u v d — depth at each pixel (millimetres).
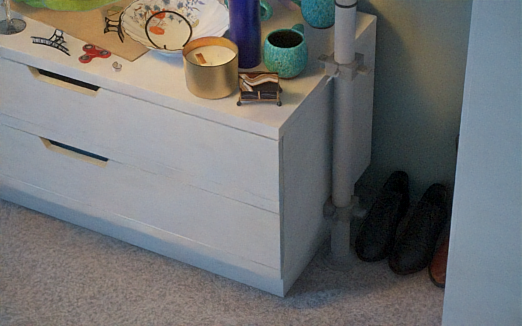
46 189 3107
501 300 2377
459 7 2894
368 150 3186
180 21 2898
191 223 2918
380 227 3129
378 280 3057
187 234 2947
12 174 3138
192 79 2674
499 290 2365
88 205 3064
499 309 2393
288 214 2802
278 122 2626
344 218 2982
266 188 2730
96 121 2872
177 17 2902
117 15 2968
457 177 2255
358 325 2938
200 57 2669
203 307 2994
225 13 2854
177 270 3098
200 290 3040
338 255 3081
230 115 2653
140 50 2847
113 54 2843
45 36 2907
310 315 2966
